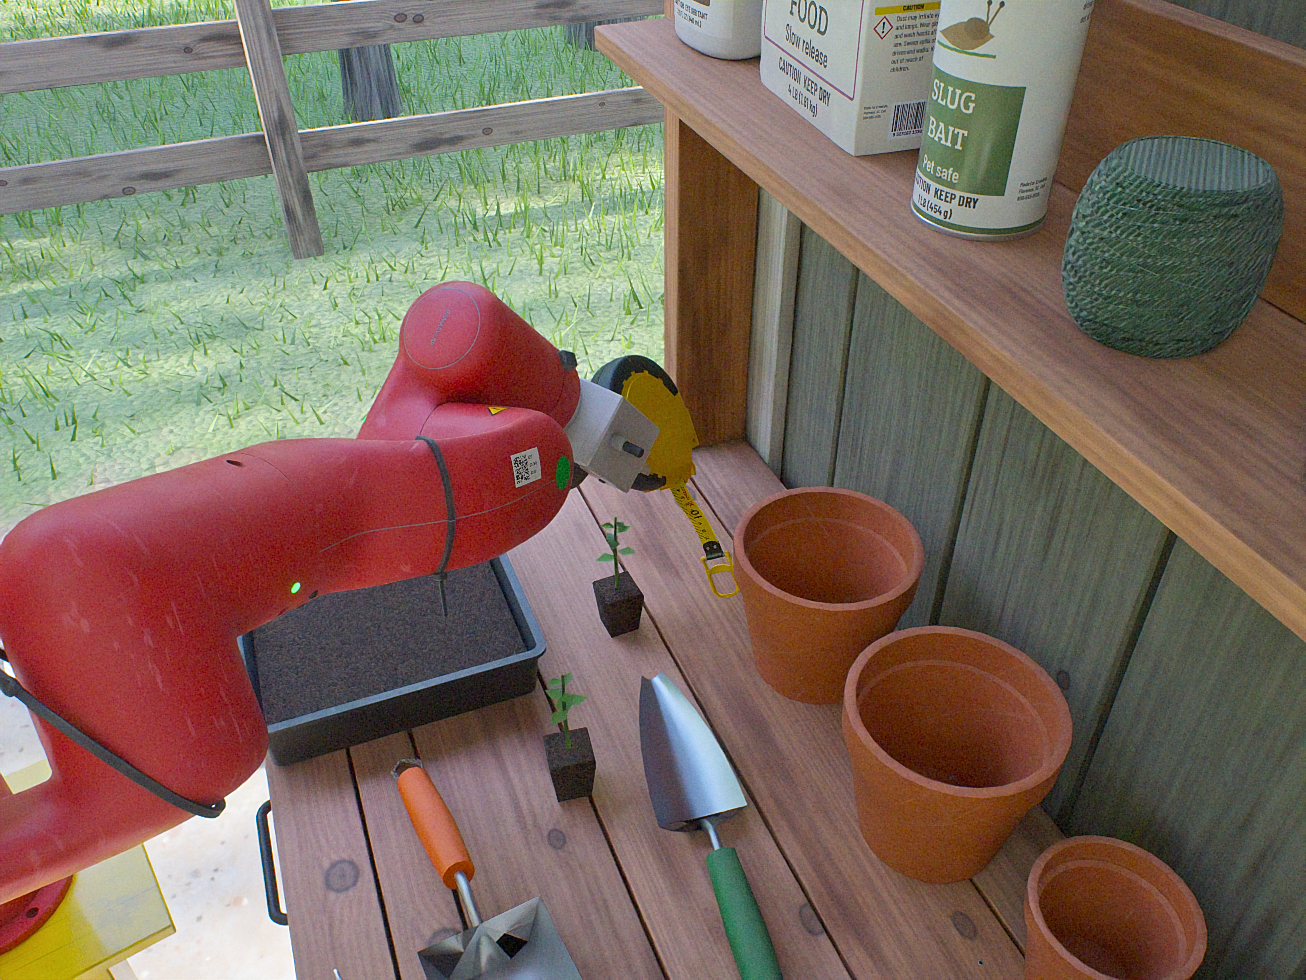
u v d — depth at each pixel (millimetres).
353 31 3425
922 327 930
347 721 907
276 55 3299
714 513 1189
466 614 998
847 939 795
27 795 455
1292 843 678
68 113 4728
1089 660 824
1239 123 542
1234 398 485
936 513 979
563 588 1088
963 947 790
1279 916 703
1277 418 473
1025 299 558
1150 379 498
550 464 651
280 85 3351
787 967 779
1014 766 837
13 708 2109
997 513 891
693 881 833
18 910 804
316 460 549
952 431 924
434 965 752
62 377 3059
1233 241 468
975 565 939
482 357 673
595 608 1065
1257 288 496
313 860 848
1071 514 803
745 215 1116
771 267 1129
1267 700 670
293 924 806
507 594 1024
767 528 985
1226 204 465
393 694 901
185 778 444
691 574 1103
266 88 3341
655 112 3960
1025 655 824
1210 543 424
